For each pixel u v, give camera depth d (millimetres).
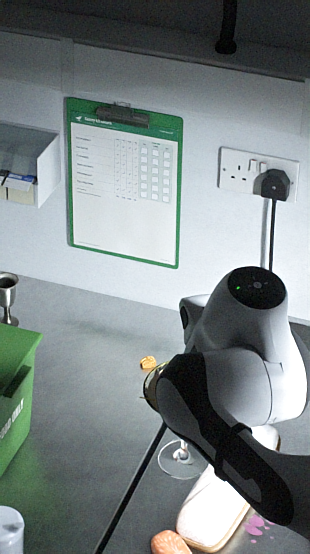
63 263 2511
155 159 2283
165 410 1393
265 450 1290
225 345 1456
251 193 2254
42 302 2484
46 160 2297
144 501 2028
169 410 1385
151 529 1978
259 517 2003
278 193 2202
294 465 1265
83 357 2346
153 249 2401
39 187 2292
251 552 1941
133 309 2471
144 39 2092
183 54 2047
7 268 2570
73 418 2207
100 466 2110
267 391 1392
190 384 1363
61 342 2382
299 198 2237
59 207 2434
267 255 2331
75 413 2218
